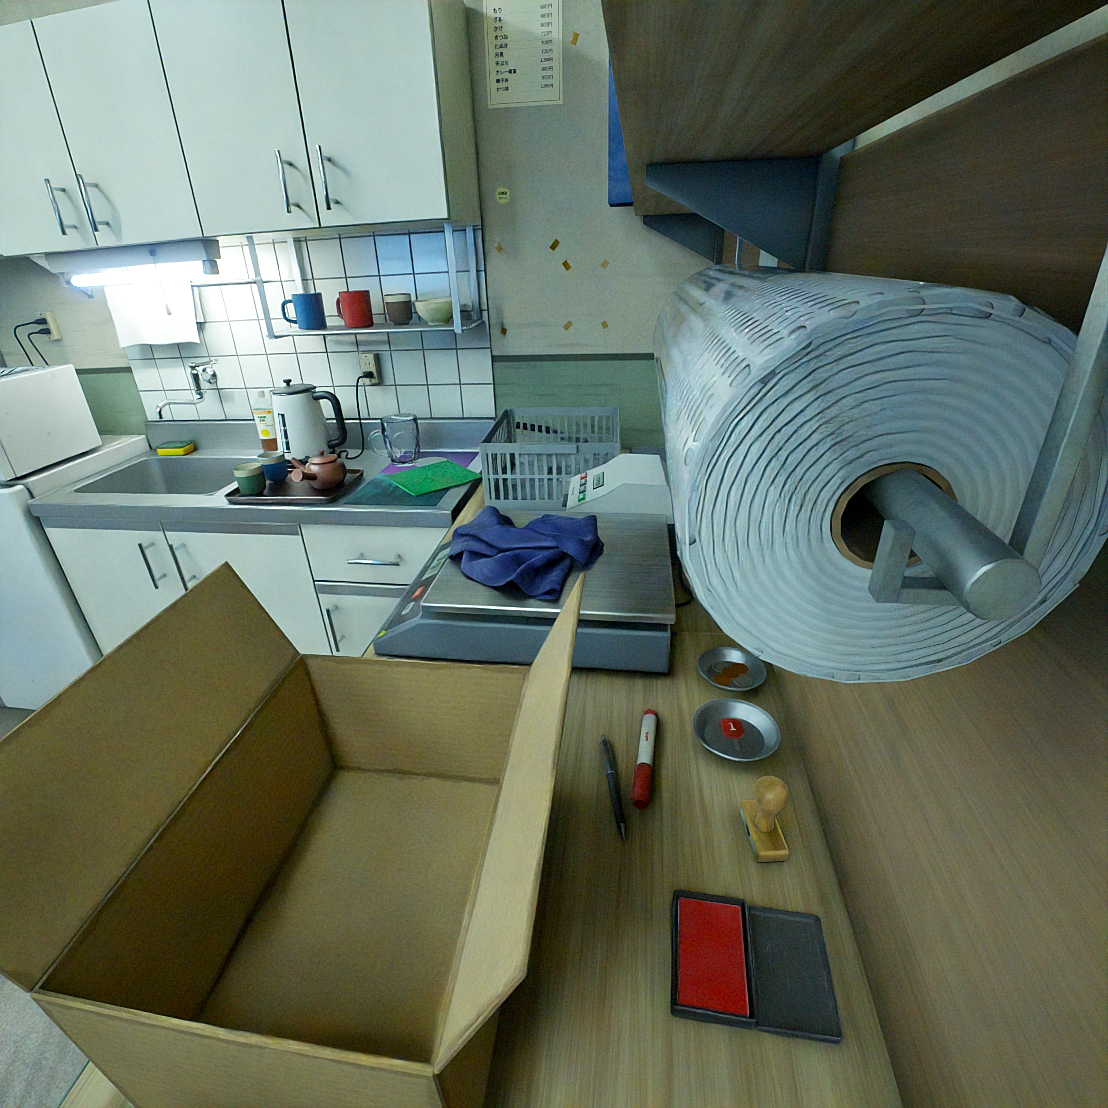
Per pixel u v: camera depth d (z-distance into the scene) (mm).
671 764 646
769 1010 424
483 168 1423
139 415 1893
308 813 597
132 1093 358
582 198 1422
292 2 1080
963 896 320
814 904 497
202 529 1462
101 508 1468
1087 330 133
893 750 420
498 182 1433
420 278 1560
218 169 1241
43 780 348
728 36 246
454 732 601
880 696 446
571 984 450
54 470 1588
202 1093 334
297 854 557
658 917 494
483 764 617
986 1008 291
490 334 1608
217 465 1807
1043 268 272
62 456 1623
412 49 1091
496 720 585
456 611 762
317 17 1087
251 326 1691
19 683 1826
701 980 436
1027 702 277
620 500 1019
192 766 439
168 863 405
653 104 359
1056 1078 237
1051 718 260
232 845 476
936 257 377
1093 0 202
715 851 548
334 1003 438
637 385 1613
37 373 1538
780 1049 403
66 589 1635
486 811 595
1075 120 249
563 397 1659
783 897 504
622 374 1605
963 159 343
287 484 1523
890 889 411
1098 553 236
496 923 278
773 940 469
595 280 1505
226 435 1845
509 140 1387
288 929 491
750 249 1039
